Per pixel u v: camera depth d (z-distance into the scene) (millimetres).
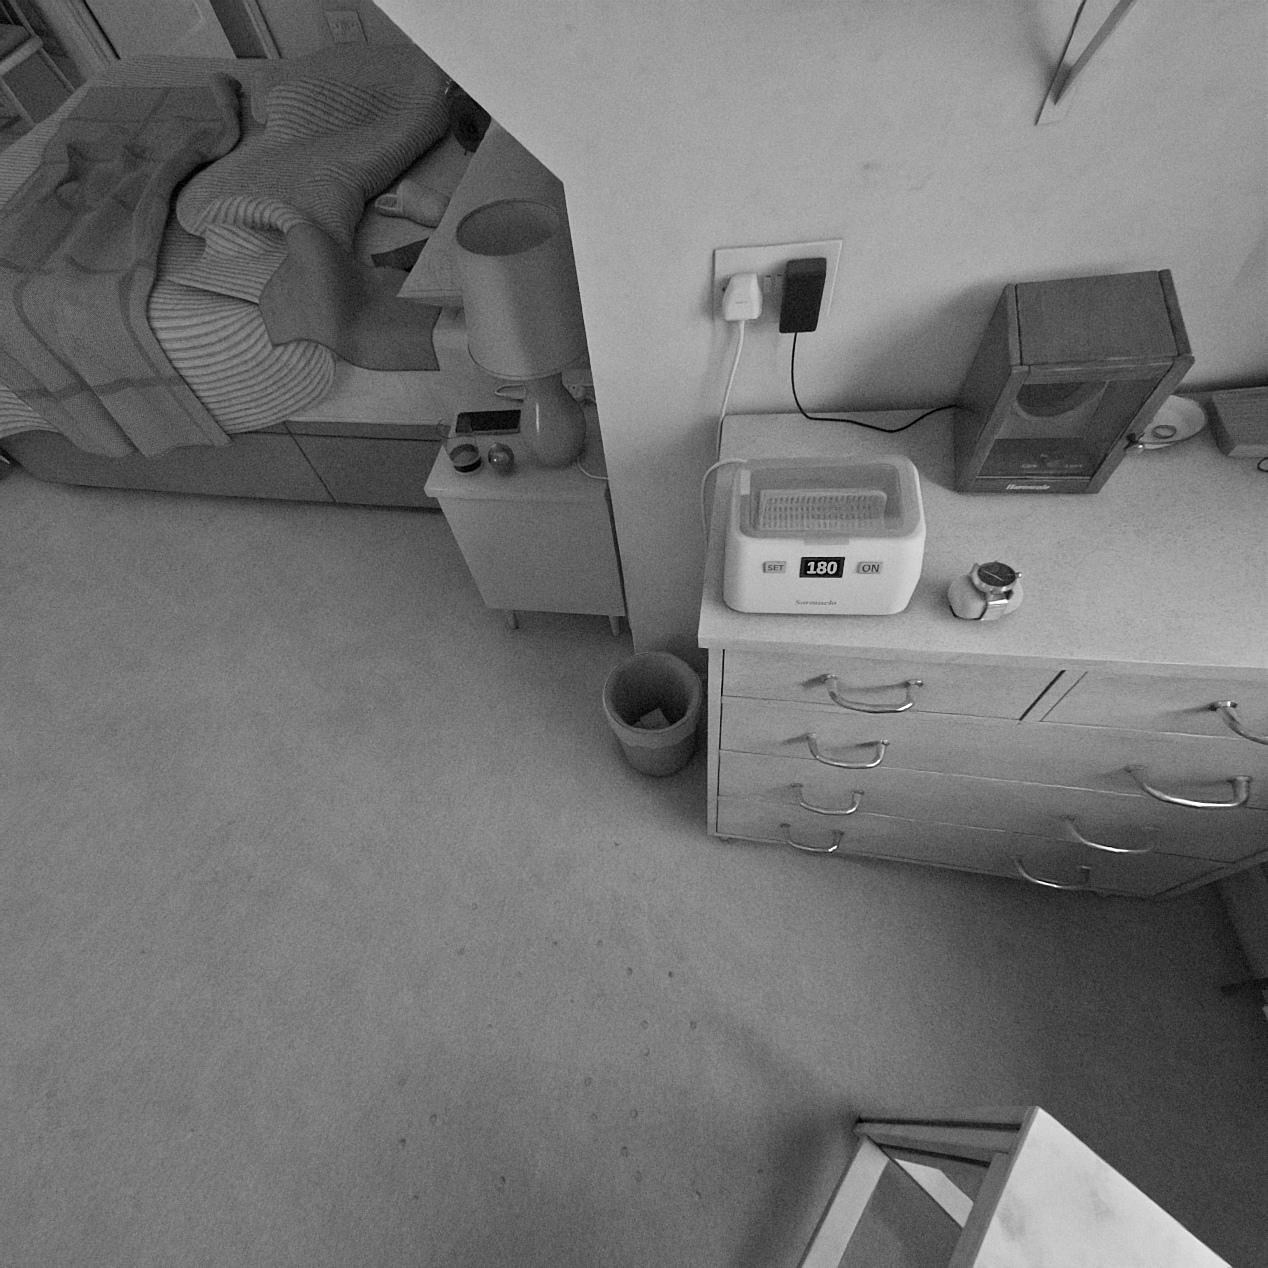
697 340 935
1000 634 742
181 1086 1376
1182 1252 545
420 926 1475
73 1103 1390
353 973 1441
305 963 1465
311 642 1960
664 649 1587
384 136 2110
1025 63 693
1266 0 660
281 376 1801
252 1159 1298
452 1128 1277
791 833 1325
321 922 1507
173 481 2278
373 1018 1390
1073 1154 573
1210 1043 1246
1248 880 1309
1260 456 832
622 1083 1279
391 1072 1336
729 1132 1226
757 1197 1181
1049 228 790
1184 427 865
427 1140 1273
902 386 950
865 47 693
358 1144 1285
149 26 3777
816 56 701
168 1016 1447
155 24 3808
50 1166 1343
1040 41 681
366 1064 1349
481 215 1158
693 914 1422
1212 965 1305
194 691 1905
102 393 1897
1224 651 705
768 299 873
